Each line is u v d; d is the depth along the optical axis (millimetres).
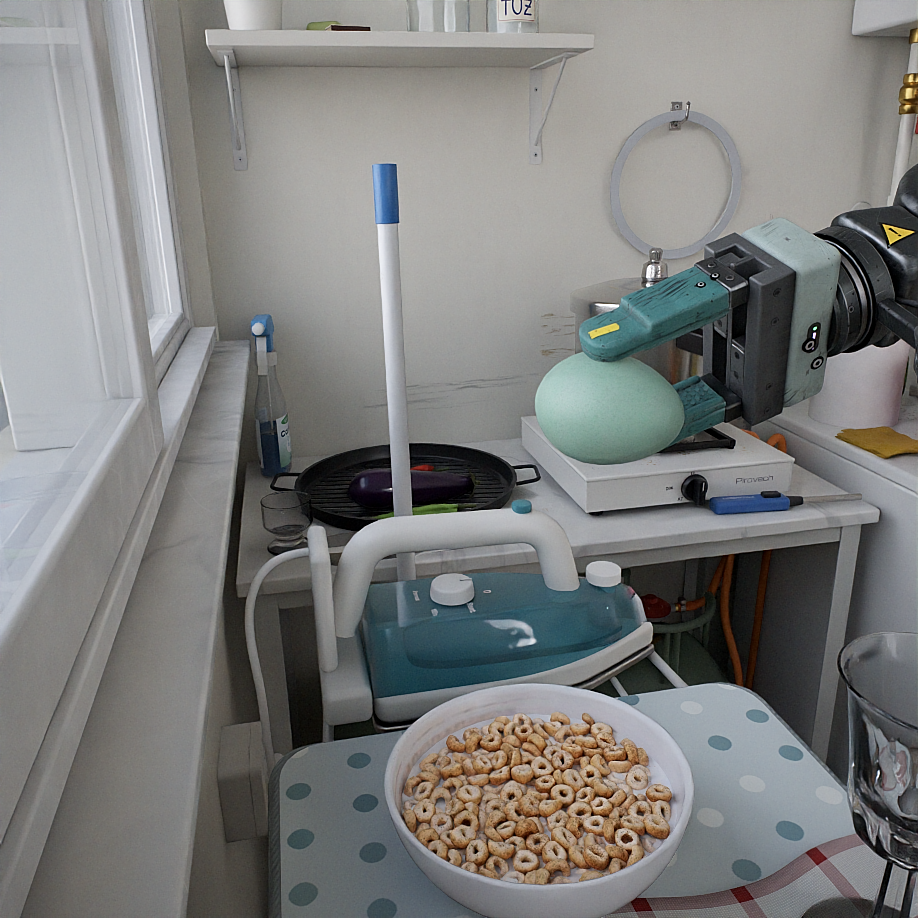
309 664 1523
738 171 1379
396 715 589
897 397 1303
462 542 605
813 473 1316
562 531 627
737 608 1587
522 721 514
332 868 462
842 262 429
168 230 1129
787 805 500
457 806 434
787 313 417
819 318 428
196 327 1175
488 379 1422
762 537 1121
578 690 514
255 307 1302
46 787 288
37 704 299
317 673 1532
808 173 1428
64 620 342
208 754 750
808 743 1396
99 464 446
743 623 1570
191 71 1181
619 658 656
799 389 457
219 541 558
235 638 1119
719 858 462
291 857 470
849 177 1447
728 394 465
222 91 1197
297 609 1482
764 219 1438
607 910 384
